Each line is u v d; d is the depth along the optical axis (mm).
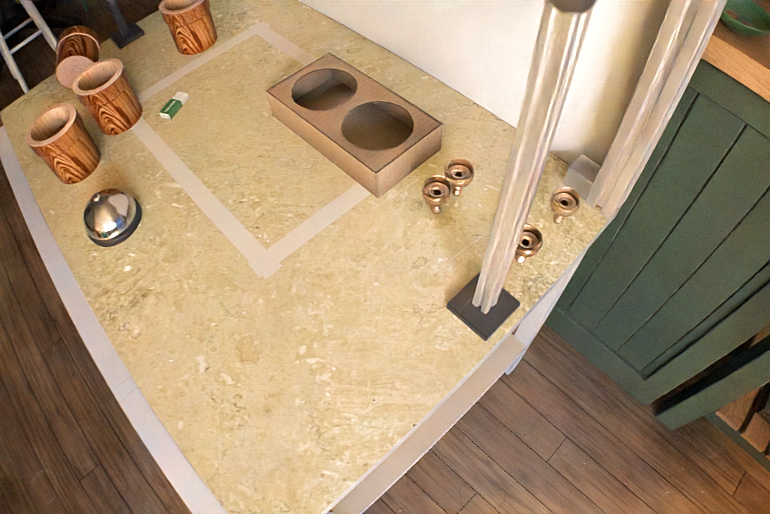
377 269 582
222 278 581
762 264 649
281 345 535
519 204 365
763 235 620
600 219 610
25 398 1186
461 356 523
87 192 663
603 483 1056
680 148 655
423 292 564
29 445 1114
